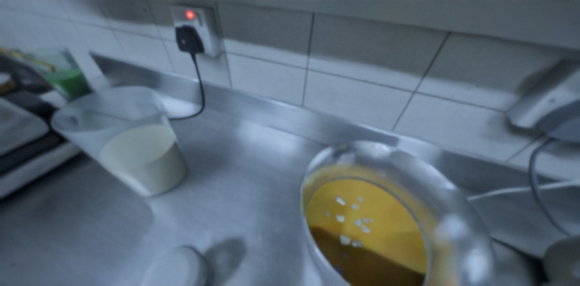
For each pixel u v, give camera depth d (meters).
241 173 0.356
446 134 0.329
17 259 0.232
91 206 0.290
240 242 0.265
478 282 0.171
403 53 0.277
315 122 0.400
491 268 0.170
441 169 0.352
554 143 0.232
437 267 0.229
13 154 0.285
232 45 0.385
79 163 0.351
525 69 0.235
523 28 0.202
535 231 0.299
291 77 0.379
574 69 0.199
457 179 0.352
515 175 0.304
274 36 0.338
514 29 0.205
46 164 0.312
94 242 0.253
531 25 0.198
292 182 0.347
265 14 0.320
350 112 0.377
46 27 0.629
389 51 0.283
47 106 0.340
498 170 0.310
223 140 0.421
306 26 0.306
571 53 0.211
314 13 0.290
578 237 0.229
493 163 0.306
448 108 0.301
